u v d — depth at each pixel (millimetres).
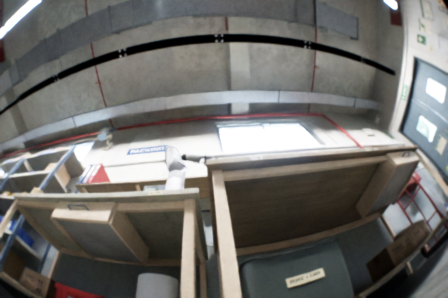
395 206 1144
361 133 2437
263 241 1096
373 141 2203
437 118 1025
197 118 2887
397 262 410
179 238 921
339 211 970
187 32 2342
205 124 2905
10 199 1114
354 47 2232
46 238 964
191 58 2624
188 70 2750
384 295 561
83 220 637
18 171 1913
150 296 626
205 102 2650
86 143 2982
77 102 2890
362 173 761
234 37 1836
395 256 440
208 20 2224
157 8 1586
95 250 847
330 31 1687
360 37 2049
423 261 488
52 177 1449
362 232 1070
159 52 2522
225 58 2637
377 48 2079
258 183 754
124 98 2971
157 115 3232
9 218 632
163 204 716
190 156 1363
